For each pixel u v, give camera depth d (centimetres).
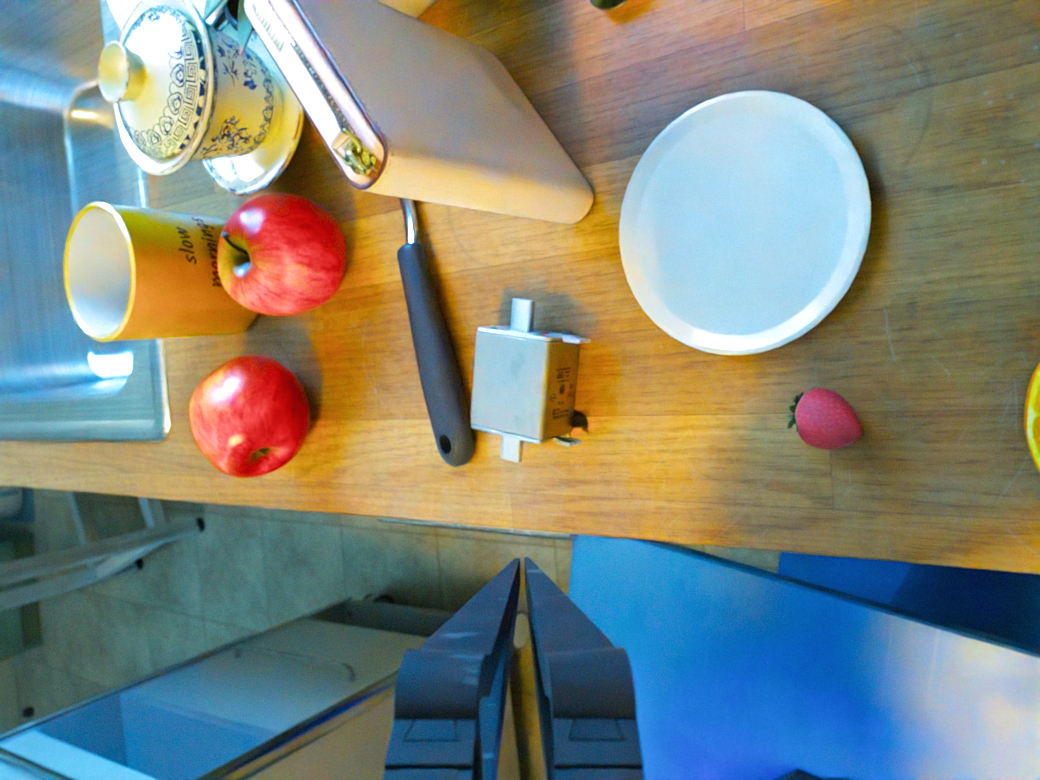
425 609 159.3
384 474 47.4
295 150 47.6
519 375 37.5
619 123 36.7
